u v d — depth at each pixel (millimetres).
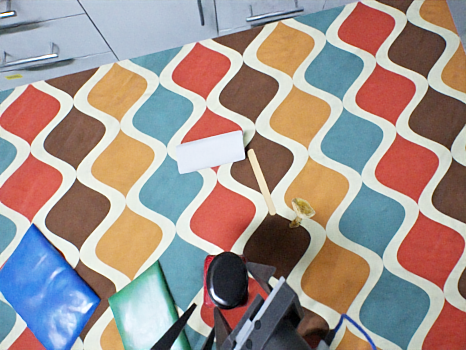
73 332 548
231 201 606
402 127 631
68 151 638
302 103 648
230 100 654
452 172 608
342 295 563
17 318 569
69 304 554
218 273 349
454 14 987
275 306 264
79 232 601
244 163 623
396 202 598
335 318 555
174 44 863
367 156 619
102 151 636
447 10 688
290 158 623
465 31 1104
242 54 677
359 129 632
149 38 819
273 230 592
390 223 589
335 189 606
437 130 627
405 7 693
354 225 590
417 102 642
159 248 590
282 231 591
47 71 870
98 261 588
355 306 558
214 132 639
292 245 585
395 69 660
